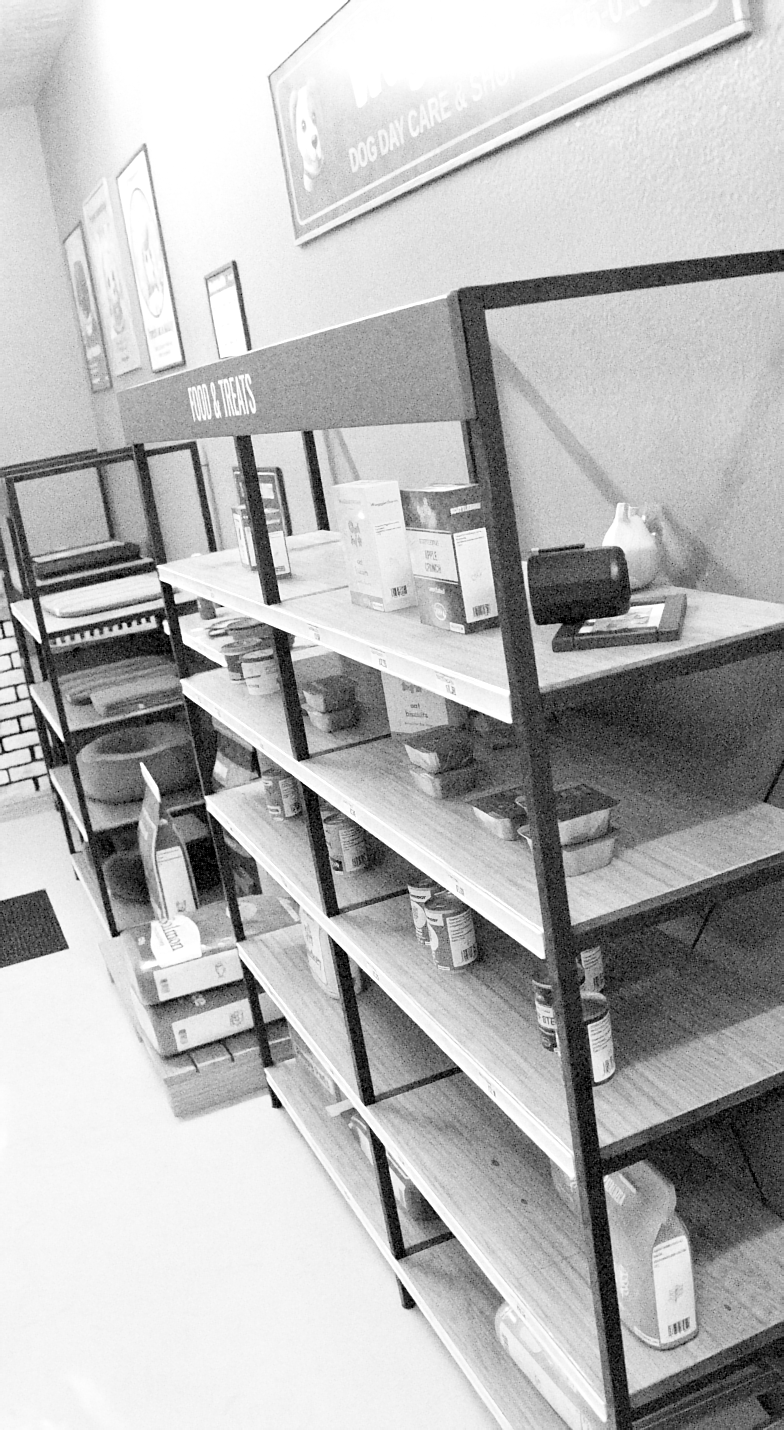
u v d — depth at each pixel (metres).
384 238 2.535
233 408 2.065
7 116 5.846
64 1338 2.646
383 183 2.453
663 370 1.773
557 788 1.676
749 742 1.804
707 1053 1.701
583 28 1.711
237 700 2.817
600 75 1.706
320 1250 2.824
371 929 2.278
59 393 6.178
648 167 1.678
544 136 1.894
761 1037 1.714
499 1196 2.117
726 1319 1.744
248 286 3.439
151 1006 3.542
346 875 2.536
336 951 2.380
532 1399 2.127
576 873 1.590
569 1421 2.012
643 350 1.805
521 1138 2.270
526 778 1.394
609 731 2.182
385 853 2.629
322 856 2.336
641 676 1.411
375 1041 2.701
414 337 1.347
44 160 5.943
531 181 1.964
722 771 1.886
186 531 4.891
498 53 1.935
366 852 2.652
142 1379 2.494
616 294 1.831
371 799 2.014
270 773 2.924
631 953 2.023
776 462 1.596
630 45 1.625
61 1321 2.702
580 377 1.983
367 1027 2.766
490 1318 2.343
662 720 2.011
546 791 1.392
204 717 5.436
